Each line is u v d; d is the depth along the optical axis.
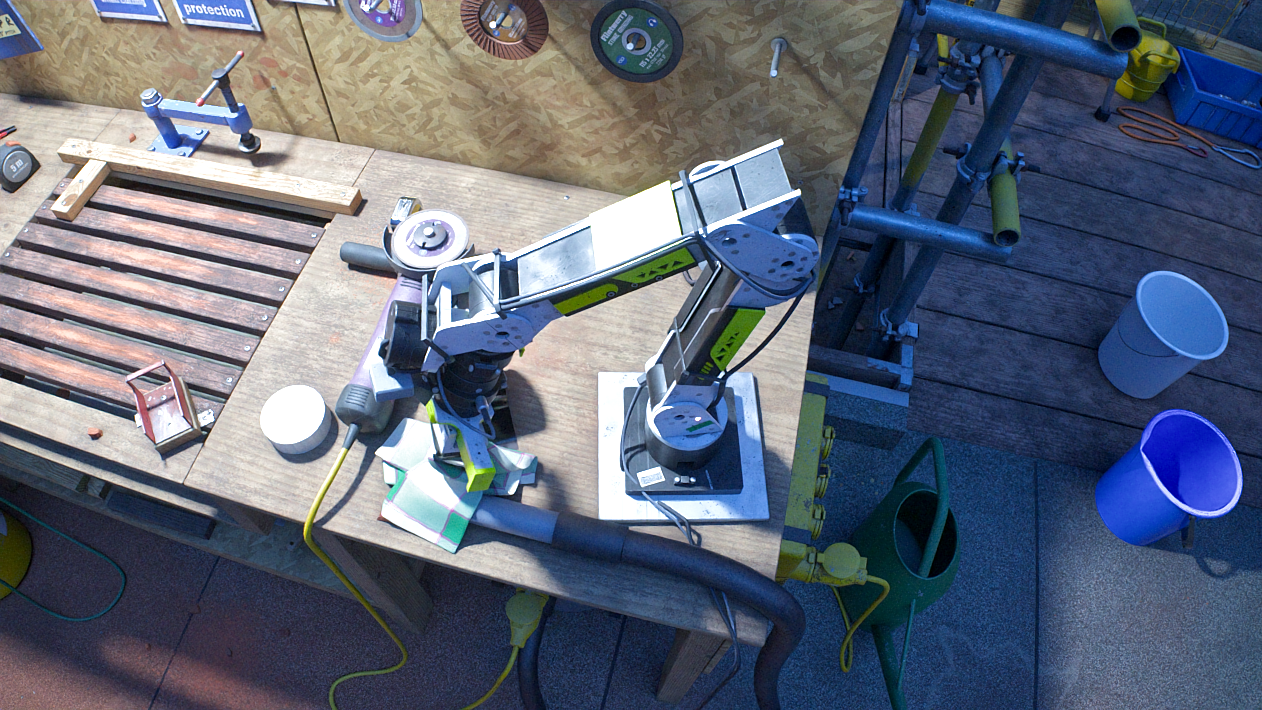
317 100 1.191
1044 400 1.946
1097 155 2.487
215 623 1.590
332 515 0.912
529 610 1.216
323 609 1.620
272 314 1.068
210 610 1.604
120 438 0.956
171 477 0.930
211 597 1.620
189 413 0.957
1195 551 1.717
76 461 1.131
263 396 0.997
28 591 1.599
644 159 1.134
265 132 1.274
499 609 1.636
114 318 1.059
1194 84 2.498
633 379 1.014
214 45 1.136
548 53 1.015
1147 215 2.340
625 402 0.979
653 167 1.143
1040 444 1.875
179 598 1.617
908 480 1.819
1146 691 1.536
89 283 1.093
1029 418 1.915
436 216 1.067
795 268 0.631
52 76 1.281
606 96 1.053
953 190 1.434
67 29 1.168
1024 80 1.184
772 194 0.575
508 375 1.024
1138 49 2.679
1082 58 0.989
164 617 1.592
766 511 0.919
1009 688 1.553
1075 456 1.857
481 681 1.553
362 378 0.944
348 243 1.096
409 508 0.901
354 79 1.135
